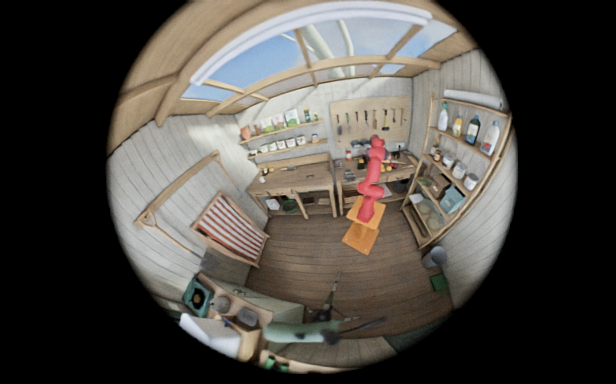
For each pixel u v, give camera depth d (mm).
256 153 1795
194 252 607
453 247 548
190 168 830
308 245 1545
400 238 1217
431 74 658
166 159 580
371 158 847
